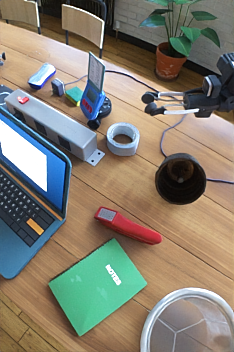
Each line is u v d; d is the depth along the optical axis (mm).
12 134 497
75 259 541
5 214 563
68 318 463
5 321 1033
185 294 401
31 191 603
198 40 1926
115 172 672
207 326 463
